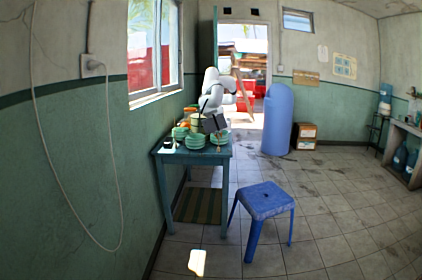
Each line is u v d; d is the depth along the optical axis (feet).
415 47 4.146
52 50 1.087
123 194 2.624
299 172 7.385
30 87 0.932
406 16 3.820
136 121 3.083
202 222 4.931
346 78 8.662
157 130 4.136
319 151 9.389
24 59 0.789
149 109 3.627
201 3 8.067
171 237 4.388
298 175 7.161
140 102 3.399
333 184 6.290
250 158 8.822
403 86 6.058
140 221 3.152
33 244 0.851
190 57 7.362
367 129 9.539
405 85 5.862
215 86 3.211
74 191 1.555
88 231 1.688
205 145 3.896
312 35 8.093
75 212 1.406
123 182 2.646
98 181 2.012
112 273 1.969
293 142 10.043
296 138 9.528
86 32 1.496
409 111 5.819
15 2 0.428
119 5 1.968
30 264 0.728
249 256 3.546
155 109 3.956
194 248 4.071
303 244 3.902
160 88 4.544
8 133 0.749
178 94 5.831
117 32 2.120
